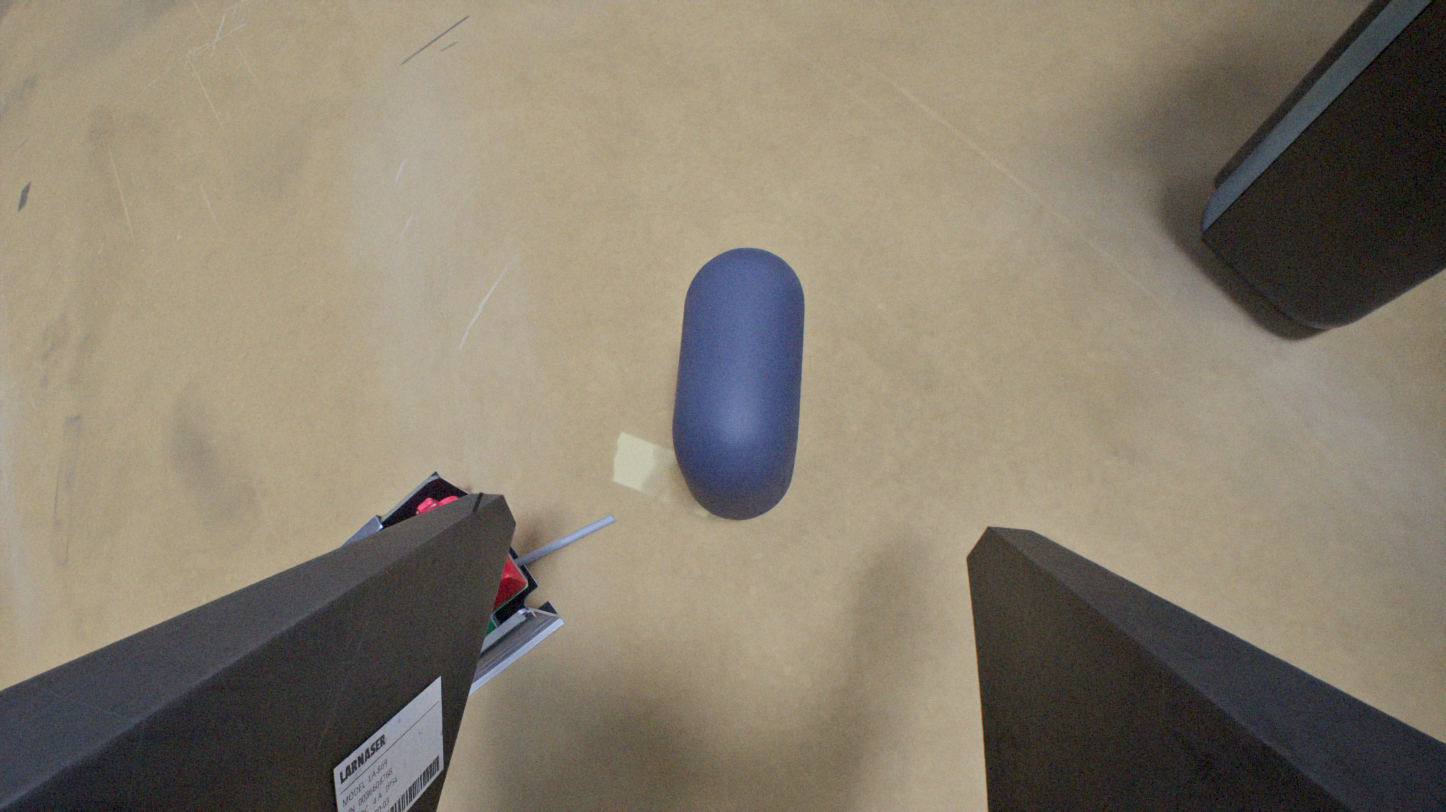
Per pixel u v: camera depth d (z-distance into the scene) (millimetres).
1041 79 141
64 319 297
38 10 425
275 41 275
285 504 210
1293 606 104
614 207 183
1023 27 145
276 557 207
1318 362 109
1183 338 120
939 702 127
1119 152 131
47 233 327
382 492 195
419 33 235
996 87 145
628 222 180
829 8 168
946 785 123
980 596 89
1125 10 135
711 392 112
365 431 202
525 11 215
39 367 297
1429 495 97
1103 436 123
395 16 243
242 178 259
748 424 108
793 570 145
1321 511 105
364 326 212
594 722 156
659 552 159
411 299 206
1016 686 74
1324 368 108
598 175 187
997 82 145
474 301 196
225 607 68
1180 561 113
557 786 157
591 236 184
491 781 164
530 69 208
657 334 170
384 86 236
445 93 221
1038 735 67
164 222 277
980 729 123
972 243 141
